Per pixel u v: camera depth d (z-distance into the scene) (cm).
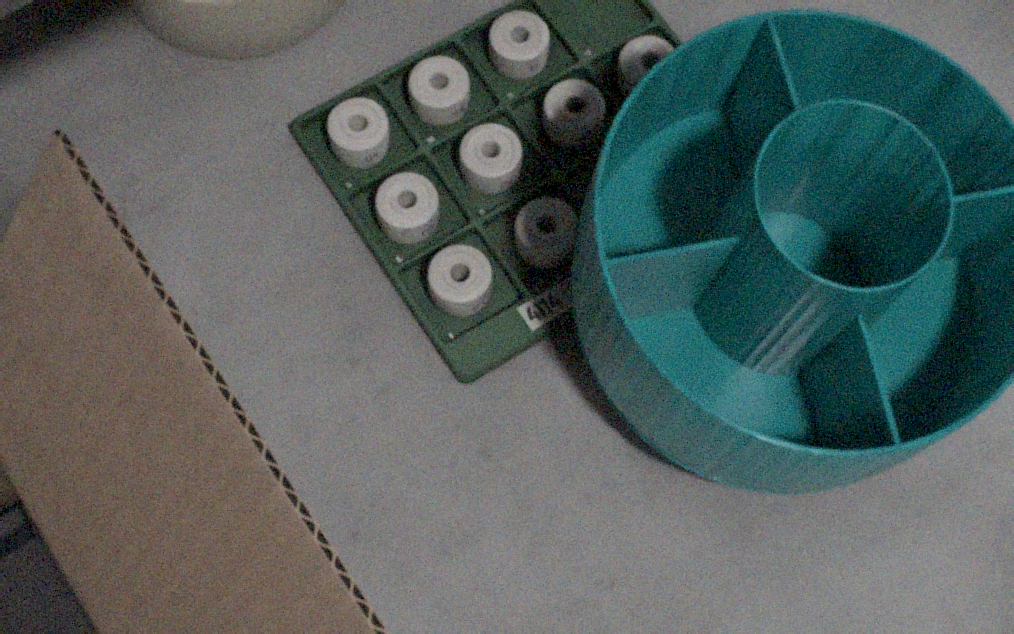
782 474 56.6
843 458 53.5
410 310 65.8
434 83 68.5
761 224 52.4
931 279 63.5
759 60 59.4
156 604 41.4
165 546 40.5
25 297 42.5
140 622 42.2
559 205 65.6
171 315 38.2
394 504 63.1
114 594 42.8
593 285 56.3
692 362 61.5
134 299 39.0
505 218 67.3
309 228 67.3
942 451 64.3
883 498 63.5
